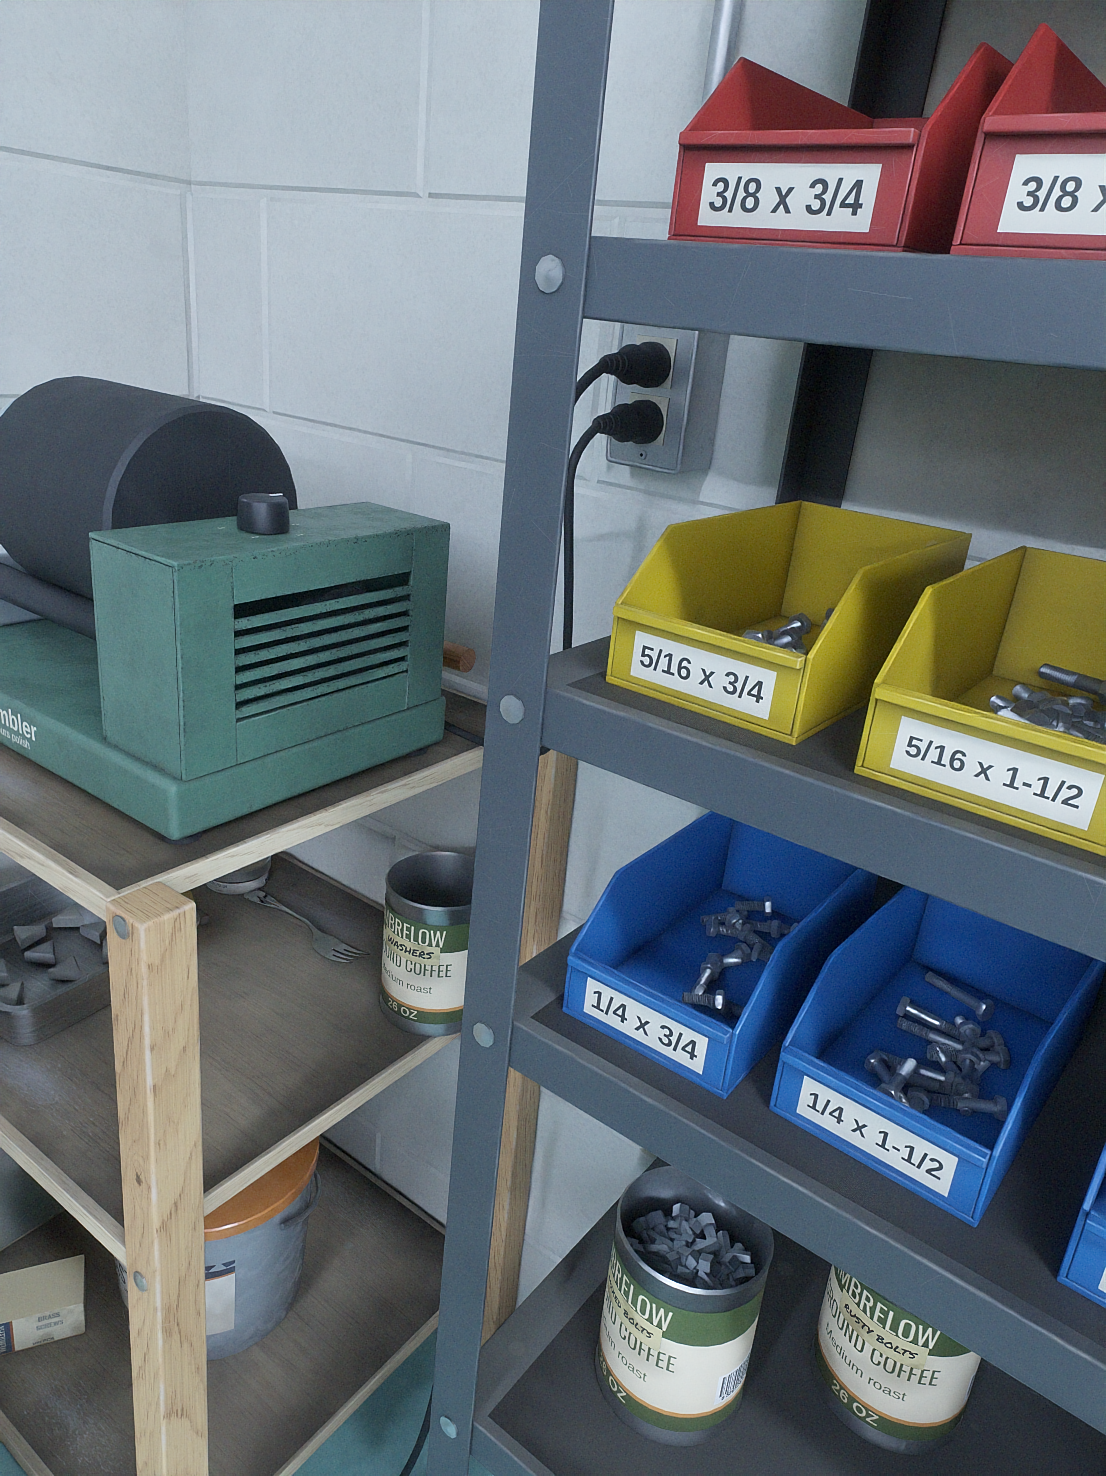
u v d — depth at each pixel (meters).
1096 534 0.665
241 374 1.105
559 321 0.461
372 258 0.961
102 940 1.061
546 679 0.518
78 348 1.042
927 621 0.464
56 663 0.850
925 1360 0.693
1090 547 0.669
